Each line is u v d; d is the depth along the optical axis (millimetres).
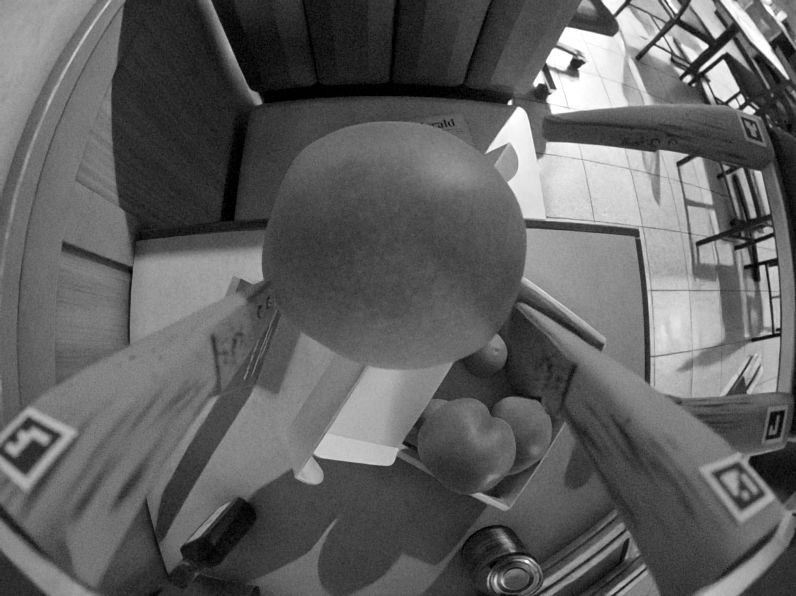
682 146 92
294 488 392
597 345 383
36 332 221
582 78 1346
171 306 408
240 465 391
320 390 215
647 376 431
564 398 75
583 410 67
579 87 1336
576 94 1329
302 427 203
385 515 394
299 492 392
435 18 528
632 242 451
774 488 210
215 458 390
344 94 873
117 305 384
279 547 380
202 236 420
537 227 445
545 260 439
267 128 746
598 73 1361
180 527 373
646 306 442
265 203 724
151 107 409
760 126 70
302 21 533
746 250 1315
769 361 1255
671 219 1286
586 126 99
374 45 611
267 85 707
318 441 171
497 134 769
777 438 61
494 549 339
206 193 661
